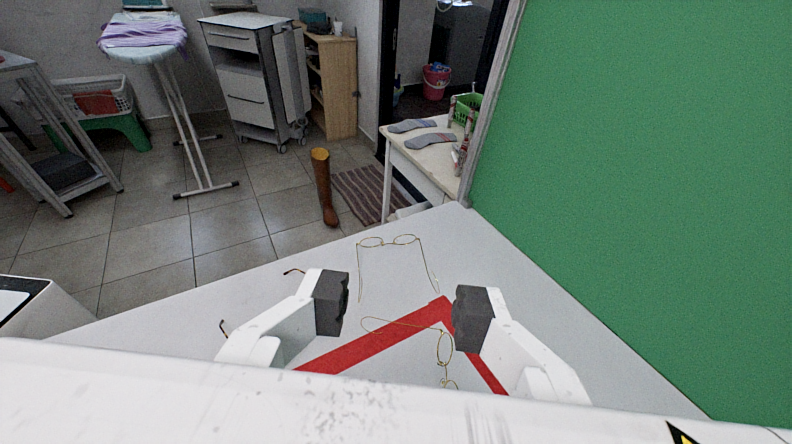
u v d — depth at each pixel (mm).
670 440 56
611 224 439
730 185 320
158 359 64
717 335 368
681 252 375
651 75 350
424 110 3227
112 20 1725
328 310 97
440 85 3309
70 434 50
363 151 2515
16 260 1522
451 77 3554
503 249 610
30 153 2228
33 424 51
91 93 1950
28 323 883
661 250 393
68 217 1750
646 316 435
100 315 1331
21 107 1852
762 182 299
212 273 1529
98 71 2205
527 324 488
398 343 453
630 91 372
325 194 1782
